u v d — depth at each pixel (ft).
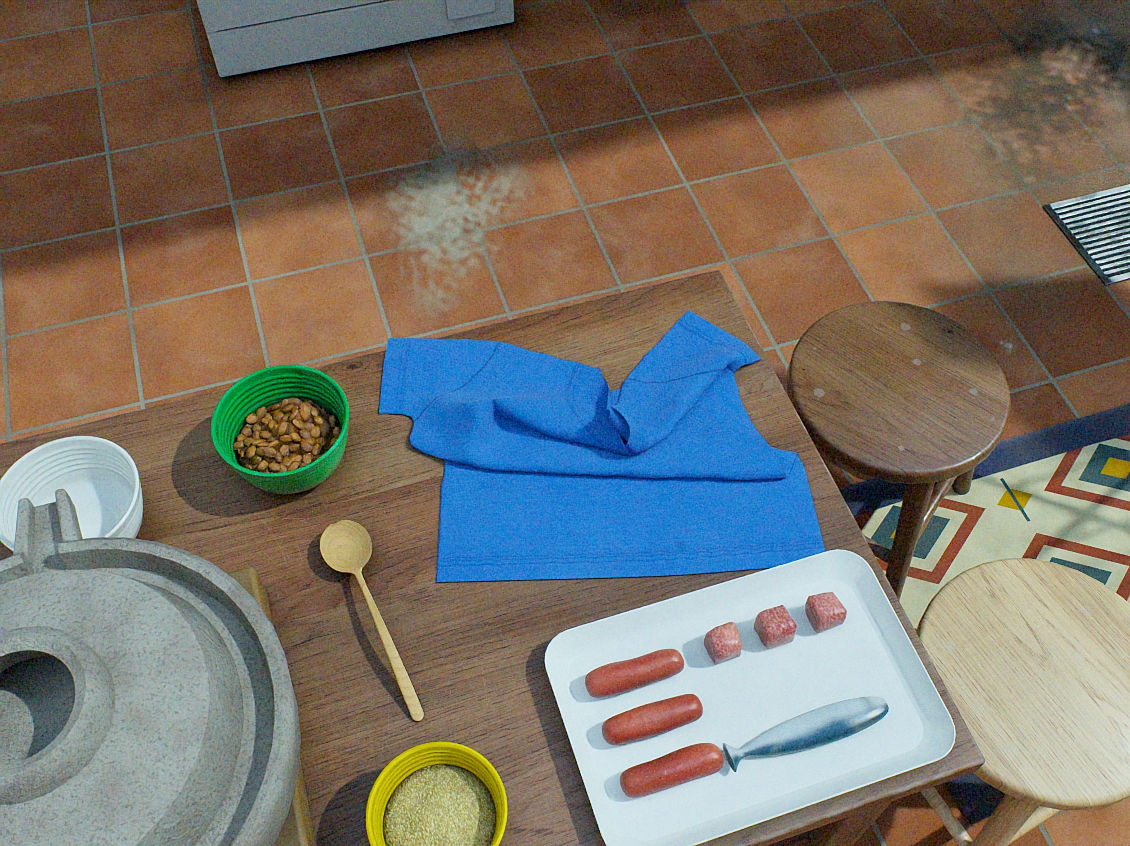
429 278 6.196
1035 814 4.167
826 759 3.100
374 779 3.057
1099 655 3.925
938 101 7.129
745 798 3.036
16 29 7.381
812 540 3.497
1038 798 3.655
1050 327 6.072
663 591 3.396
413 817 2.887
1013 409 5.754
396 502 3.557
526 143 6.837
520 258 6.293
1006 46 7.462
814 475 3.643
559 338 3.951
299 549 3.456
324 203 6.514
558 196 6.580
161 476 3.597
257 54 7.007
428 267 6.243
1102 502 5.426
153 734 2.488
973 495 5.441
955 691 3.845
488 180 6.647
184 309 6.038
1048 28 7.581
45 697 2.660
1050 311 6.138
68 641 2.501
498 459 3.604
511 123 6.938
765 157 6.803
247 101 7.013
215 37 6.821
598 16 7.570
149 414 3.734
